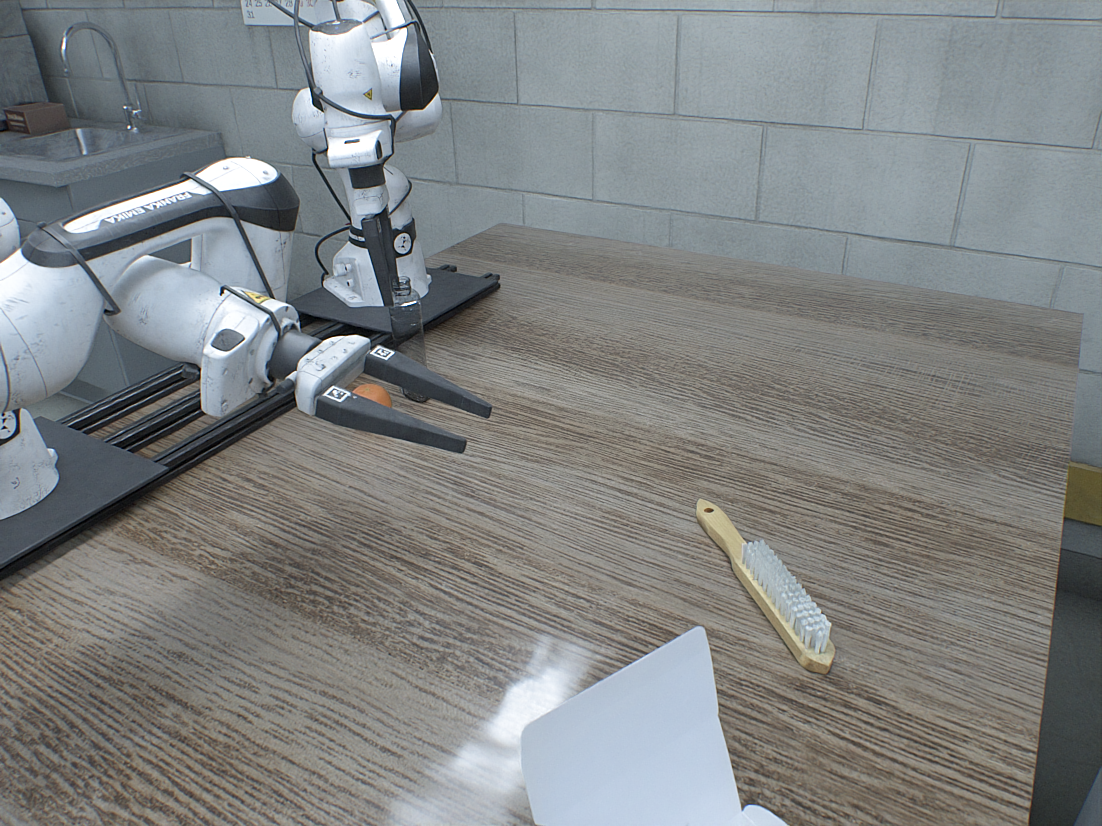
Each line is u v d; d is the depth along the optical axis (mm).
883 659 821
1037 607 877
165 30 2782
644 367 1394
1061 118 1656
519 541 1000
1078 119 1643
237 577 955
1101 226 1704
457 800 698
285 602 916
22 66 3019
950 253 1874
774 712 769
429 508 1063
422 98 1213
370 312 1538
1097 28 1563
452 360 1436
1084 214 1710
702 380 1348
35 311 663
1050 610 872
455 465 1148
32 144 2894
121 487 1056
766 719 762
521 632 868
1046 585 906
